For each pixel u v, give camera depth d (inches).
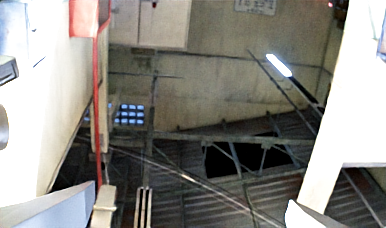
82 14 85.97
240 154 277.88
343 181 223.80
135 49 249.38
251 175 250.94
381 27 79.44
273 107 328.11
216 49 298.13
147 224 125.81
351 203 203.56
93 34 88.75
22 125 59.98
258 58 304.38
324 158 97.07
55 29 75.85
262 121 324.07
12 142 55.36
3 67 13.40
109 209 83.24
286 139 220.80
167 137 213.60
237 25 289.35
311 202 104.86
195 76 308.37
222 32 291.43
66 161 308.88
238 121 331.22
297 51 303.42
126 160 297.90
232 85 314.79
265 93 320.73
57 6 75.07
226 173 257.85
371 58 83.35
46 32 54.24
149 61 298.90
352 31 82.65
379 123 95.39
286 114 326.83
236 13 284.42
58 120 84.79
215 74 308.78
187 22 196.86
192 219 217.85
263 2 280.53
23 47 47.27
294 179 237.36
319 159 99.77
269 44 298.91
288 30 293.83
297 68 311.12
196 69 305.40
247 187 231.03
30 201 3.97
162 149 305.04
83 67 110.15
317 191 102.88
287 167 250.90
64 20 82.45
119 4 189.01
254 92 319.49
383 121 95.19
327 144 95.29
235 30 291.29
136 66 300.10
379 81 88.48
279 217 205.37
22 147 60.31
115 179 271.92
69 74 92.91
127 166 277.77
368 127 95.70
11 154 54.99
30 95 63.45
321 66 311.61
